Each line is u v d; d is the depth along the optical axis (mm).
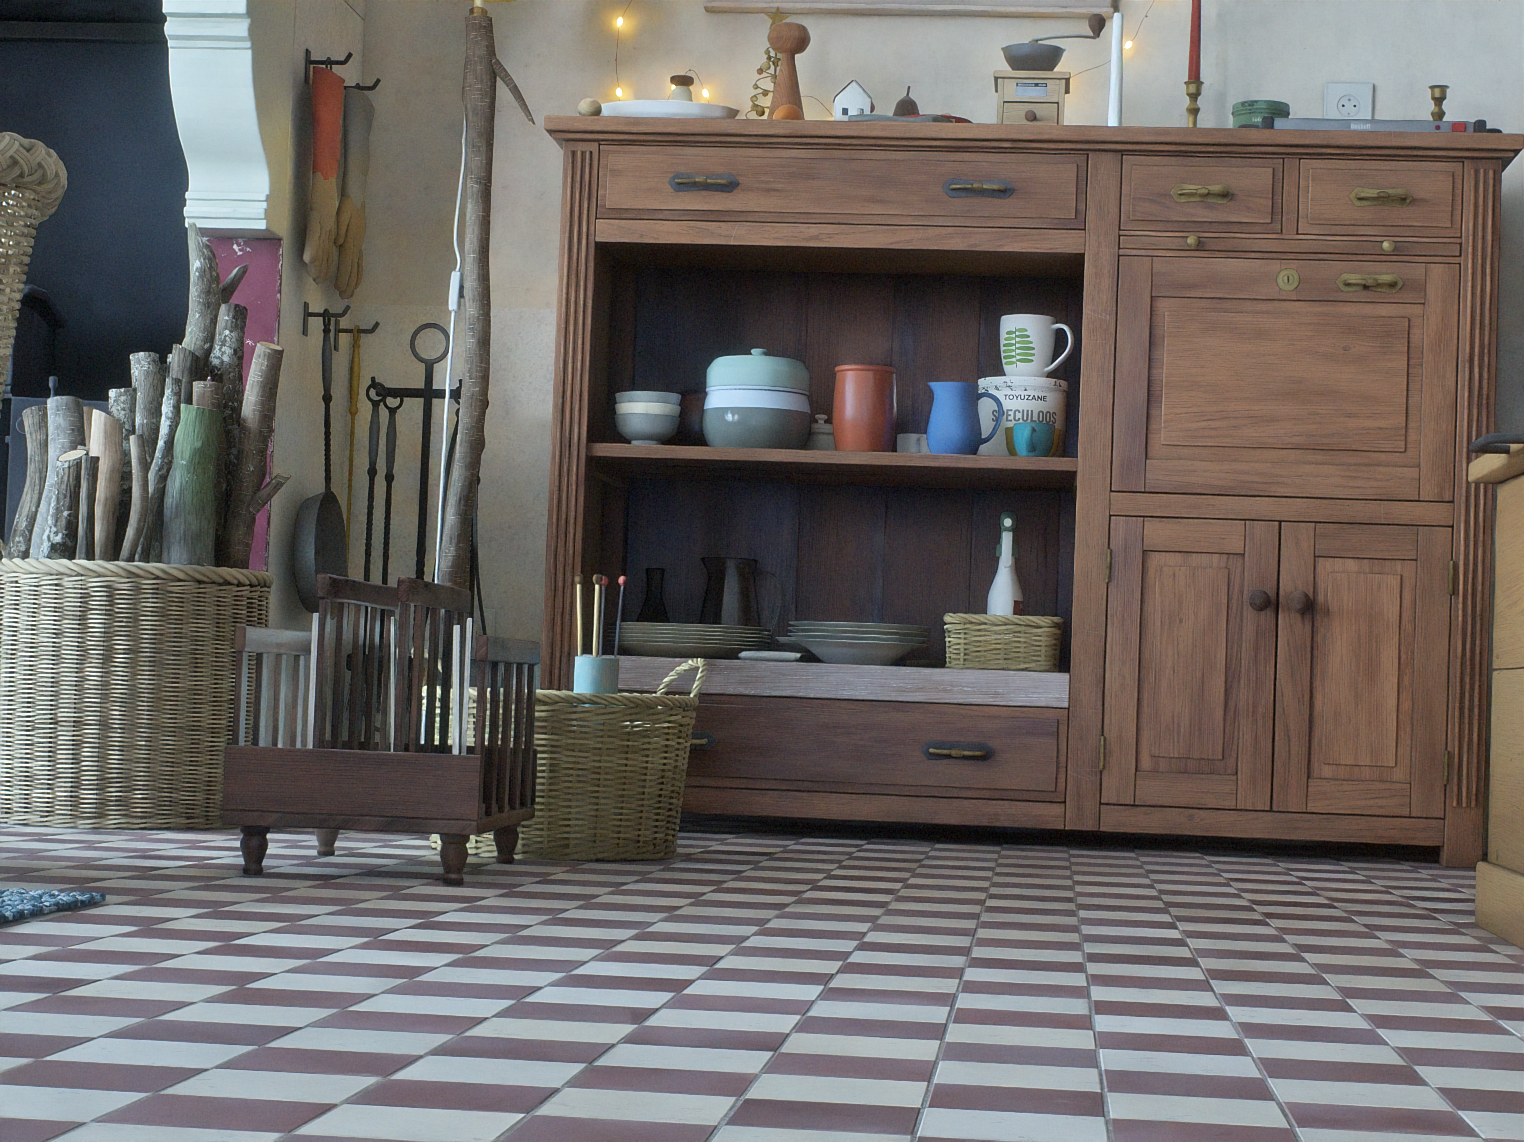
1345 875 3838
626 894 2982
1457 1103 1631
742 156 4296
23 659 3821
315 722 3042
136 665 3767
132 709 3762
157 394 3899
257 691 3139
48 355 4712
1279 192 4212
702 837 4148
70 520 3831
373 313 4846
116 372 4878
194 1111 1418
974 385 4316
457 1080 1564
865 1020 1925
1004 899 3128
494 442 4814
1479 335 4168
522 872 3252
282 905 2672
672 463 4395
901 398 4708
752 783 4247
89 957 2135
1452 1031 2002
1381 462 4183
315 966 2136
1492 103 4673
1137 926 2824
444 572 4359
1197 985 2255
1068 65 4747
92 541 3775
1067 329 4548
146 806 3767
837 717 4235
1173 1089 1642
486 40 4404
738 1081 1605
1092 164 4242
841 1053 1748
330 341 4542
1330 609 4177
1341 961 2523
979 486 4622
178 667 3788
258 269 4407
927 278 4714
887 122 4249
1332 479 4183
